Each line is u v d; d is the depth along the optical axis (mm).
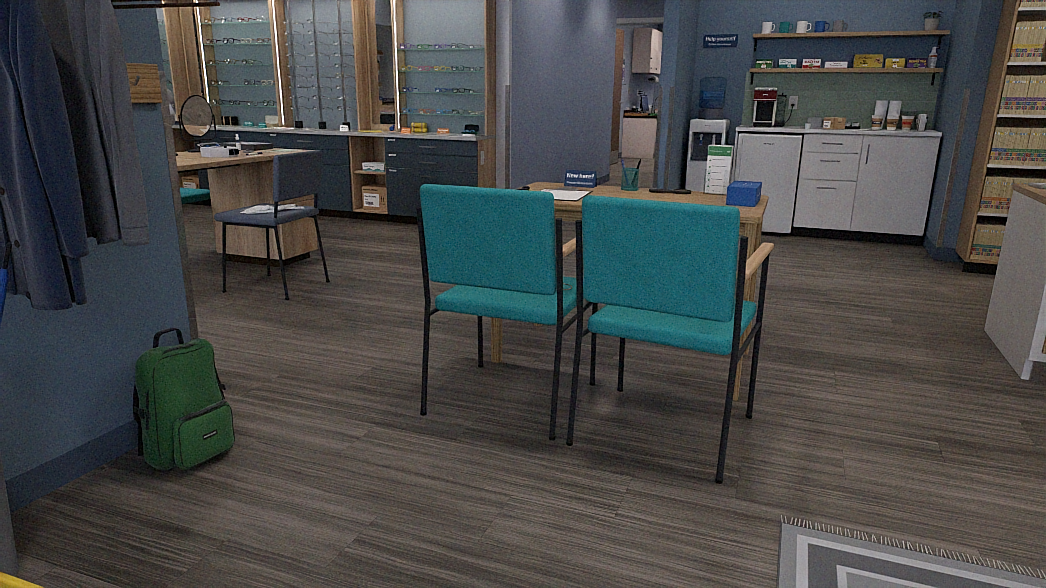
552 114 7164
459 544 1883
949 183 5040
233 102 6909
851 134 6063
